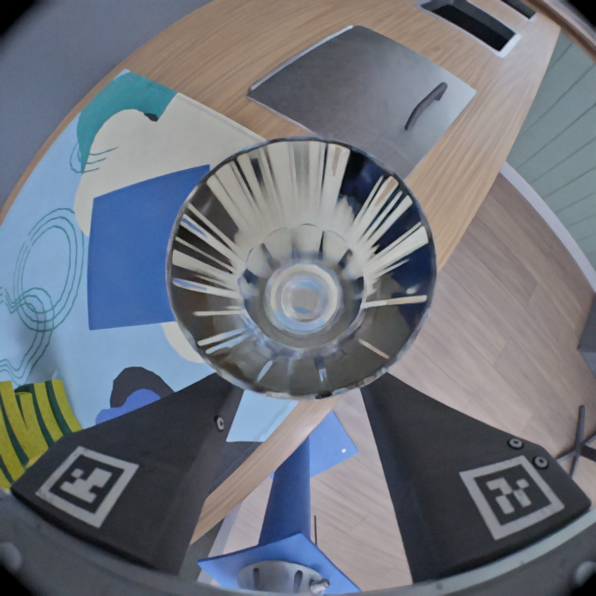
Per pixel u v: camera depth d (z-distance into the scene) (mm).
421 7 300
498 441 51
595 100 456
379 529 1066
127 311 246
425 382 1136
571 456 1010
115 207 257
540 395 1108
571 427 1076
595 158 649
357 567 1040
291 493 605
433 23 296
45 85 211
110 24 217
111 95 287
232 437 243
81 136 281
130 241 253
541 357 1128
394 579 1020
